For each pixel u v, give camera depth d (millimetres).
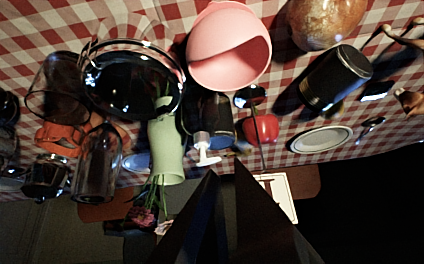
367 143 719
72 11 293
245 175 98
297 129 614
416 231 2143
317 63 405
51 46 337
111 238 2708
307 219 1984
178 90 313
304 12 272
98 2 285
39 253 2368
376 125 626
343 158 790
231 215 2607
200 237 96
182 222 98
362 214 2393
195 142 344
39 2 279
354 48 368
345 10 263
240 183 96
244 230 73
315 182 1182
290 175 1213
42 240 2424
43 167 597
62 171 630
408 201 2060
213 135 412
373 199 2444
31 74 381
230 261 59
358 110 552
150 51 268
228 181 2807
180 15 309
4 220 2164
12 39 322
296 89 423
